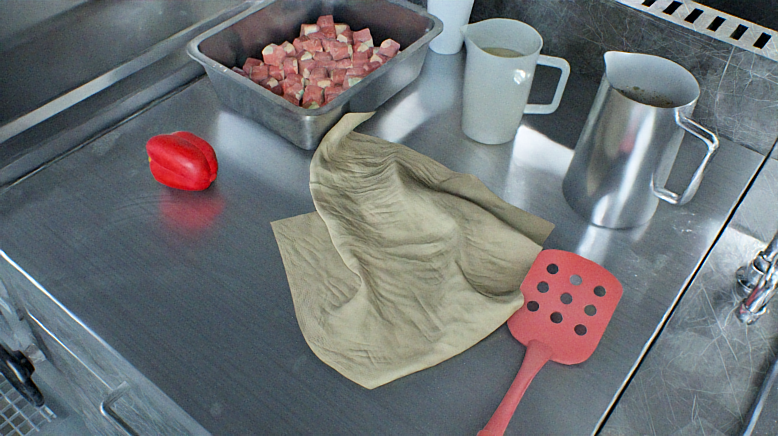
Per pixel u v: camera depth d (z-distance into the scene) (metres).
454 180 0.955
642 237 0.918
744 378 0.775
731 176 1.010
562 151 1.032
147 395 0.841
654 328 0.817
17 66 1.036
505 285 0.850
